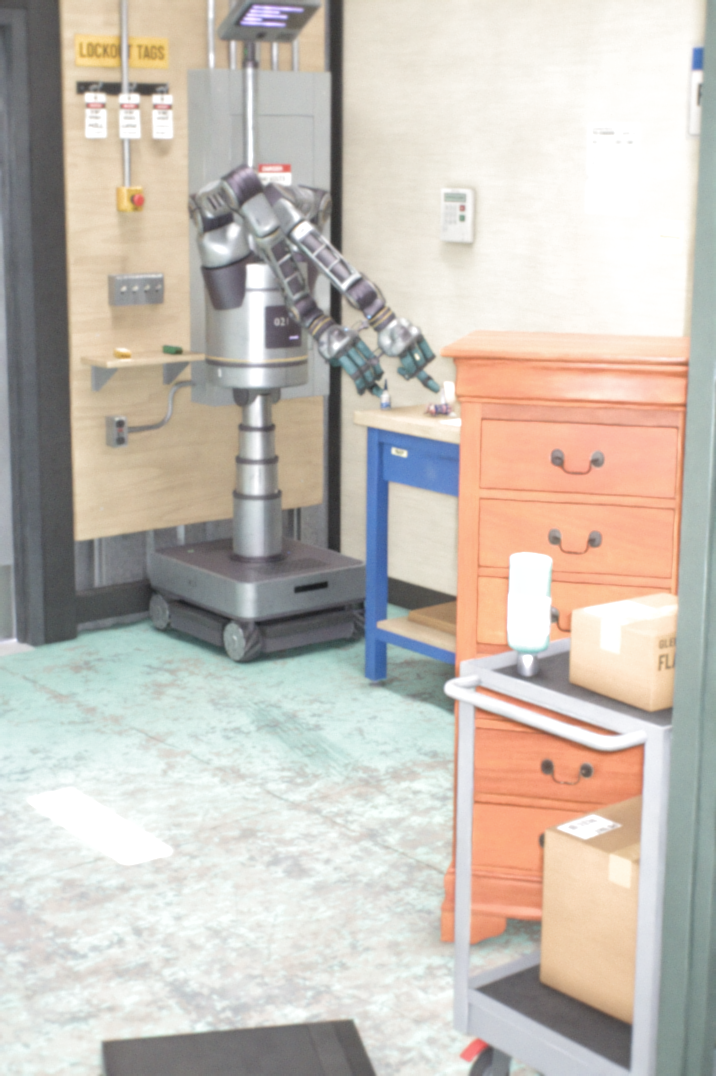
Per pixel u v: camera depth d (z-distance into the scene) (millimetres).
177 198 6278
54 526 6209
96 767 5061
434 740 5308
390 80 6457
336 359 5643
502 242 6126
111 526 6338
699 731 2632
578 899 3252
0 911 4121
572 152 5826
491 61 6055
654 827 2863
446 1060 3473
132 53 6066
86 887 4256
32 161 5923
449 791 4897
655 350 3701
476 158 6170
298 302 5691
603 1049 3109
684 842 2679
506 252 6118
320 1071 2507
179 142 6245
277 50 6371
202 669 5993
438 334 6436
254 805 4784
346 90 6651
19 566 6201
